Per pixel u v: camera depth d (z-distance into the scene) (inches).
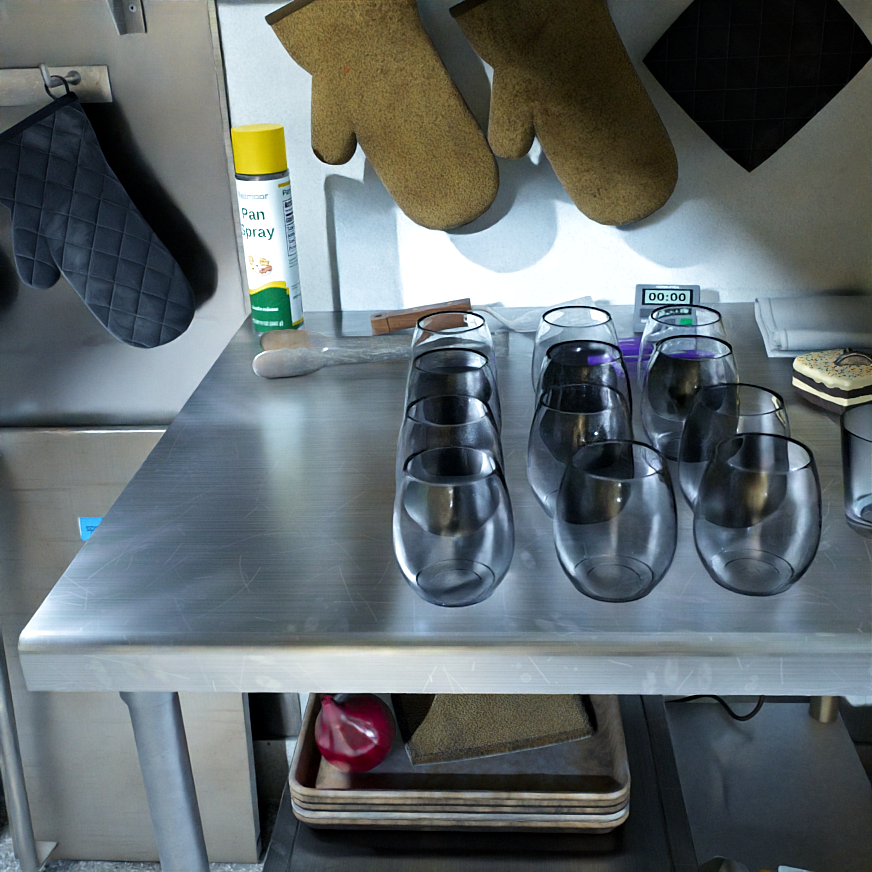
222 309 57.99
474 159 50.84
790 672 28.39
